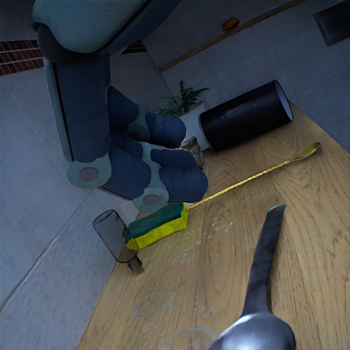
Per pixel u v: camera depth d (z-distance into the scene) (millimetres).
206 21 1689
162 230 614
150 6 60
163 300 457
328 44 1493
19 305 411
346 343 260
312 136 655
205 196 683
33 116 580
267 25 1509
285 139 719
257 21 1496
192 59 1640
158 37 1761
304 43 1522
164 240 612
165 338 391
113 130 120
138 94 1196
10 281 412
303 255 381
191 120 933
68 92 80
